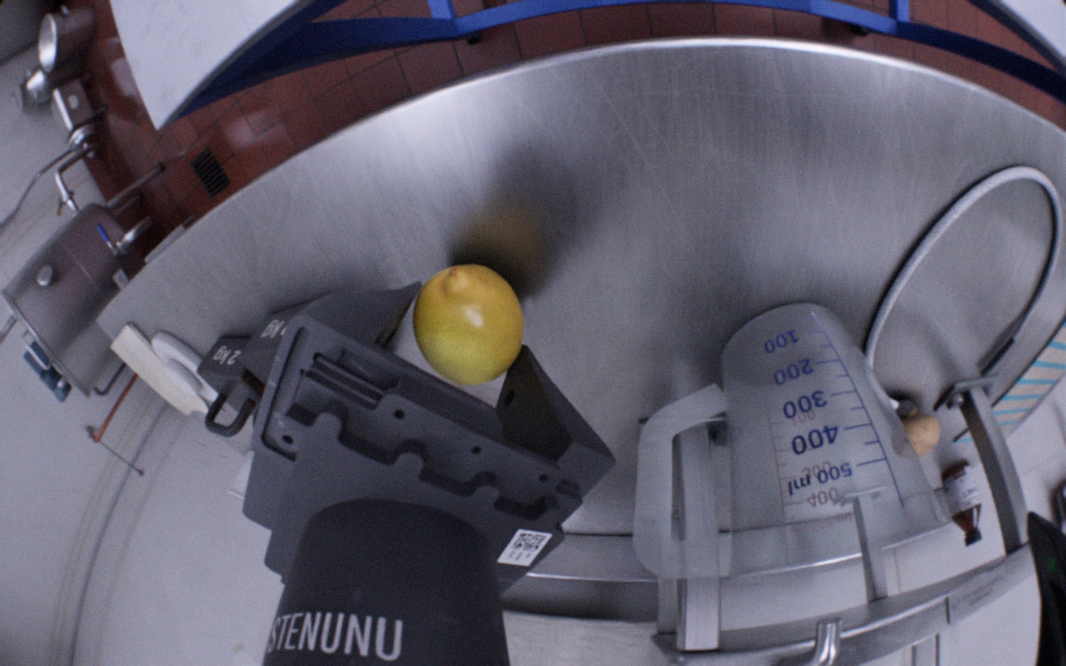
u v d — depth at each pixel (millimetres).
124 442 1049
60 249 503
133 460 1082
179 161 920
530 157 127
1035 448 242
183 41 91
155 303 248
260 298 214
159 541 718
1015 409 165
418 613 52
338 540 63
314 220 160
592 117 112
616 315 181
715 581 166
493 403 262
